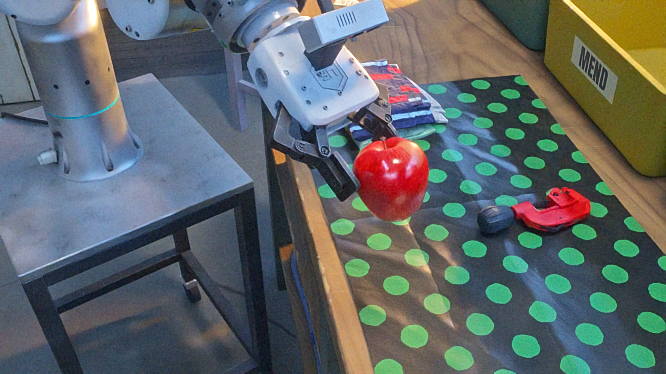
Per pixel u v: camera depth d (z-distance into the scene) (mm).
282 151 590
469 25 1250
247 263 1225
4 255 1975
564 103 1035
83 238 1007
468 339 680
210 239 2027
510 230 807
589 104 991
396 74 1020
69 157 1100
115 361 1680
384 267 759
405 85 993
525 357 663
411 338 681
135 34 705
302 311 1570
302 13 1292
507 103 1033
